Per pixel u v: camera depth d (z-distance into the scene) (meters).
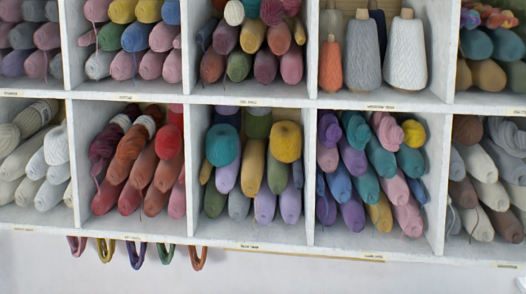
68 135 0.745
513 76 0.685
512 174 0.691
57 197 0.820
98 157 0.765
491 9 0.681
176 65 0.728
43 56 0.779
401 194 0.720
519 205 0.712
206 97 0.702
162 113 0.952
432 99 0.681
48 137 0.774
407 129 0.723
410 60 0.692
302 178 0.761
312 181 0.705
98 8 0.747
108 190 0.806
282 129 0.814
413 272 0.997
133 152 0.764
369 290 1.018
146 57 0.762
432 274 0.993
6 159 0.820
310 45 0.675
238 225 0.779
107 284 1.102
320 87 0.744
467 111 0.655
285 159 0.775
